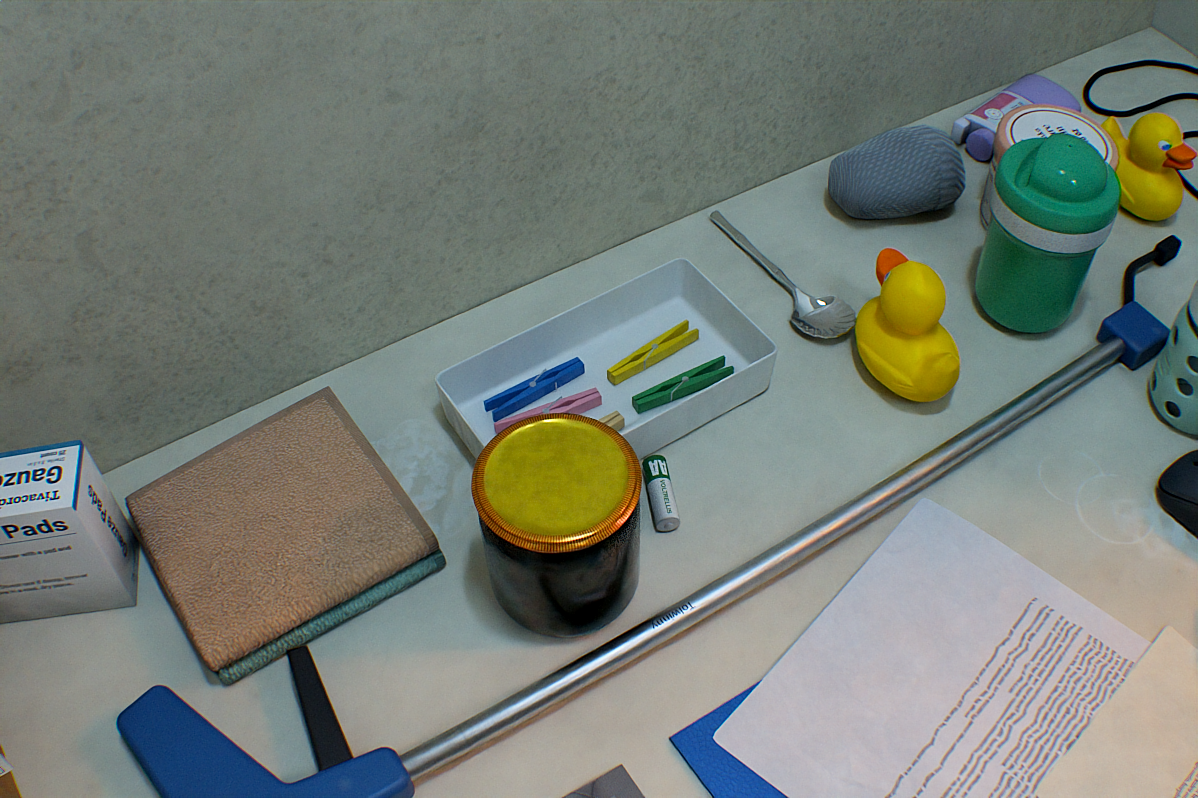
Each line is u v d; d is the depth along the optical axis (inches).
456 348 31.92
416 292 31.44
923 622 25.60
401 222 29.51
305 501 27.11
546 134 30.18
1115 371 30.66
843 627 25.62
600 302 31.03
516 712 23.91
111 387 27.73
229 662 24.65
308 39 24.50
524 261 32.93
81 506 23.91
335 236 28.62
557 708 24.74
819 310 32.40
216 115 24.48
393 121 27.25
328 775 22.70
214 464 27.99
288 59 24.56
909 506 27.97
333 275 29.43
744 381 29.41
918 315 28.45
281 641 25.36
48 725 24.43
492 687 25.12
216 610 25.14
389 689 25.12
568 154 31.08
